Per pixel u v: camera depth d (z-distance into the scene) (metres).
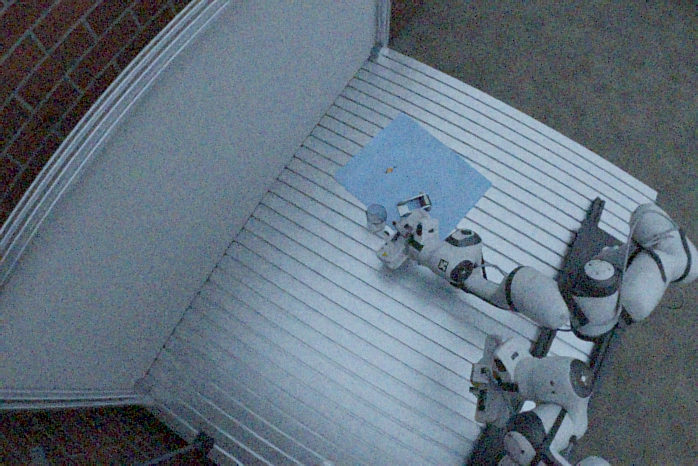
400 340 1.276
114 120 0.634
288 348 1.272
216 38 0.804
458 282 1.087
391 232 1.391
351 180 1.453
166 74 0.733
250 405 1.214
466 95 1.586
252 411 1.219
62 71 0.781
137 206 0.852
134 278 0.964
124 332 1.025
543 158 1.478
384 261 1.231
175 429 1.186
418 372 1.254
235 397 1.222
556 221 1.396
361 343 1.275
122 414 1.237
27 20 0.637
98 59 0.857
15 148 0.758
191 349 1.271
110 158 0.710
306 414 1.205
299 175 1.478
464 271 1.074
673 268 0.868
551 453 0.607
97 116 0.616
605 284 0.805
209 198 1.118
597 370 1.192
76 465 0.790
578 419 0.658
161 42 0.659
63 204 0.651
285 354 1.267
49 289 0.702
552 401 0.693
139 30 0.922
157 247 0.998
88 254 0.771
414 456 1.159
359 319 1.311
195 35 0.694
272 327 1.294
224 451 1.177
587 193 1.430
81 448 0.872
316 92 1.384
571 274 0.889
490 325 1.284
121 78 0.633
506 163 1.471
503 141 1.502
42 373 0.769
